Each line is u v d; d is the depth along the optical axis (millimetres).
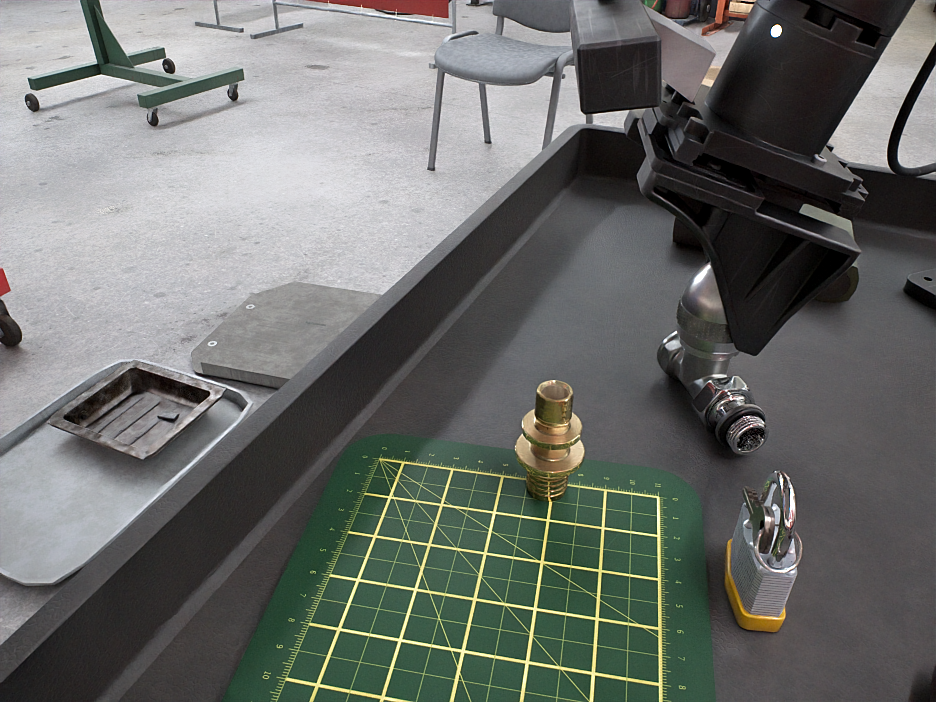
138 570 285
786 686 288
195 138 3428
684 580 327
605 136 694
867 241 612
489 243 548
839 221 554
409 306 450
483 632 305
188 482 311
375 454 394
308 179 3010
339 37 5194
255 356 1962
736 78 321
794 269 354
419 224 2661
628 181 706
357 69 4459
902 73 4518
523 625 308
